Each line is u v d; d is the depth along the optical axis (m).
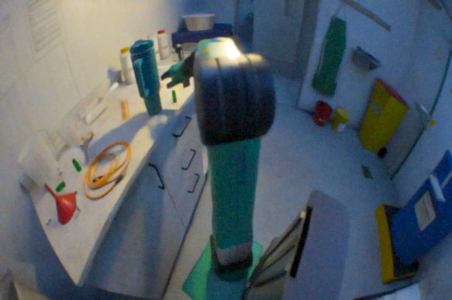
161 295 0.778
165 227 0.761
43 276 0.314
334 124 2.009
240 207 0.259
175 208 0.856
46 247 0.392
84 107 0.631
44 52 0.294
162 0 0.991
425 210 0.481
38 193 0.329
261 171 1.570
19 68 0.176
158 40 0.980
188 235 1.167
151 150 0.513
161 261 0.752
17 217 0.222
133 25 0.822
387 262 0.766
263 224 1.235
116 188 0.397
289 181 1.496
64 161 0.446
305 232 0.339
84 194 0.370
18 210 0.236
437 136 0.564
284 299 0.150
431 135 0.676
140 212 0.537
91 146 0.502
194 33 1.221
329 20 1.384
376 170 1.566
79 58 0.521
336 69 1.680
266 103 0.167
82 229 0.302
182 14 1.334
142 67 0.464
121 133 0.547
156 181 0.625
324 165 1.624
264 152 1.731
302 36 2.590
